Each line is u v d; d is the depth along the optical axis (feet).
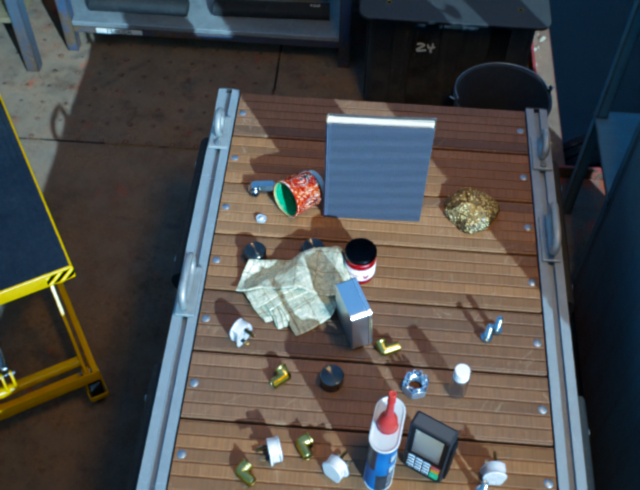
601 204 9.096
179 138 9.563
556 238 6.025
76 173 9.247
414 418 4.872
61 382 7.407
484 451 5.345
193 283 6.005
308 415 5.470
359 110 7.048
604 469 6.798
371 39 9.180
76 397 7.717
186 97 9.937
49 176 9.217
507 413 5.504
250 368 5.666
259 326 5.845
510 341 5.804
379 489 5.171
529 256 6.225
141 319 8.198
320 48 10.458
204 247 6.219
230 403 5.511
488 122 6.989
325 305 5.873
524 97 9.174
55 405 7.669
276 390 5.568
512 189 6.586
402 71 9.411
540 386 5.611
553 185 6.605
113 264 8.563
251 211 6.422
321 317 5.840
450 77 9.426
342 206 6.293
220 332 5.814
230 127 6.882
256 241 6.147
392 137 5.711
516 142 6.867
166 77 10.125
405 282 6.070
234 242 6.253
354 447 5.356
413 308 5.946
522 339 5.814
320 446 5.349
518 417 5.481
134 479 5.339
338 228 6.346
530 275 6.120
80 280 8.448
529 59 10.313
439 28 8.948
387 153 5.833
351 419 5.458
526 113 7.050
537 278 6.114
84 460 7.375
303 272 5.910
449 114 7.045
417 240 6.286
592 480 5.397
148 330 8.129
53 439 7.482
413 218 6.358
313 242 6.147
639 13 7.006
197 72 10.181
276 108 7.049
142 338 8.078
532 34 8.975
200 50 10.405
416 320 5.890
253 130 6.902
